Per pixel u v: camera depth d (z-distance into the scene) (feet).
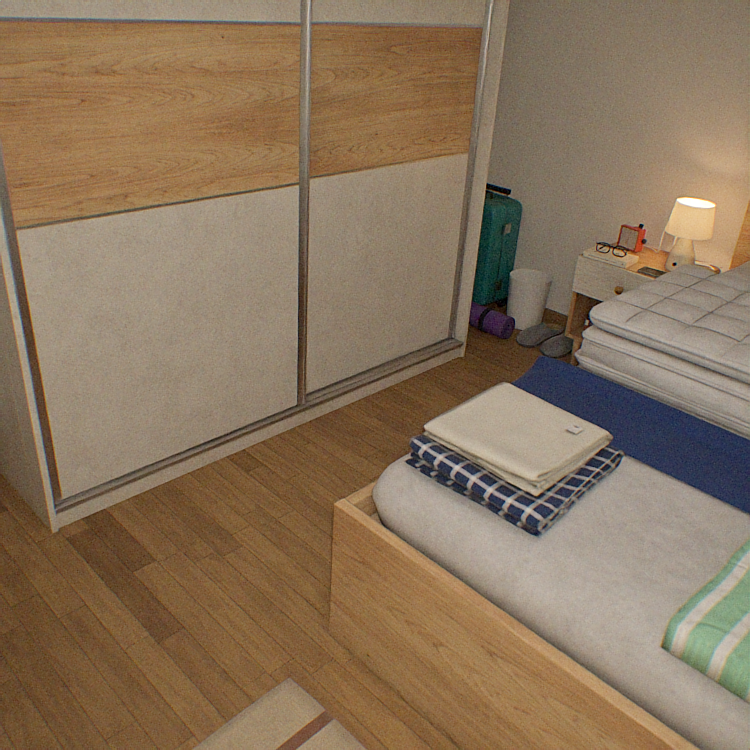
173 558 6.625
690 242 9.277
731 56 8.936
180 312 6.994
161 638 5.830
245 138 6.786
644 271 9.238
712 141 9.373
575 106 10.550
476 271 11.595
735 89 9.010
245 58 6.483
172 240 6.645
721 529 4.790
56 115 5.552
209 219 6.837
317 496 7.543
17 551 6.580
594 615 4.185
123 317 6.586
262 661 5.697
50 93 5.465
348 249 8.448
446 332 10.440
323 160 7.702
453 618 4.760
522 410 5.363
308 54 6.904
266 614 6.116
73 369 6.431
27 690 5.343
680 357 5.996
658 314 6.313
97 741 5.028
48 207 5.763
